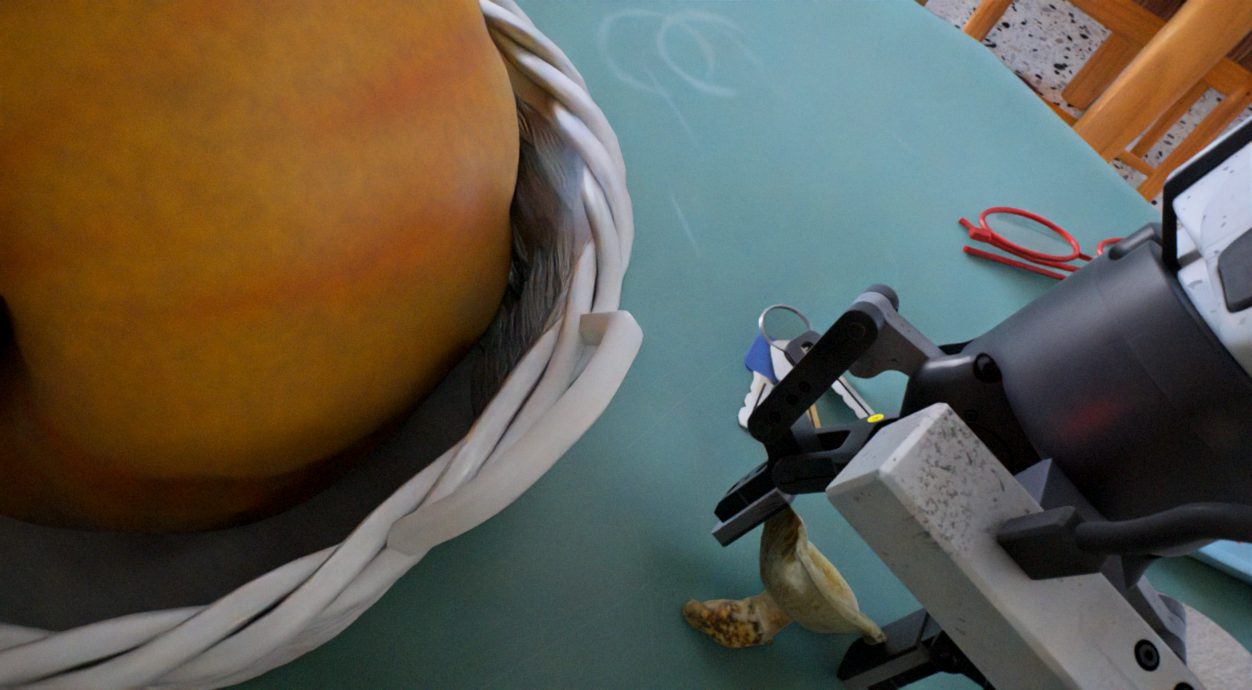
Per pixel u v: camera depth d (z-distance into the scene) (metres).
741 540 0.334
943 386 0.241
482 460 0.190
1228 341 0.140
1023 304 0.445
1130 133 1.242
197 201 0.155
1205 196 0.186
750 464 0.353
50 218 0.148
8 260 0.151
